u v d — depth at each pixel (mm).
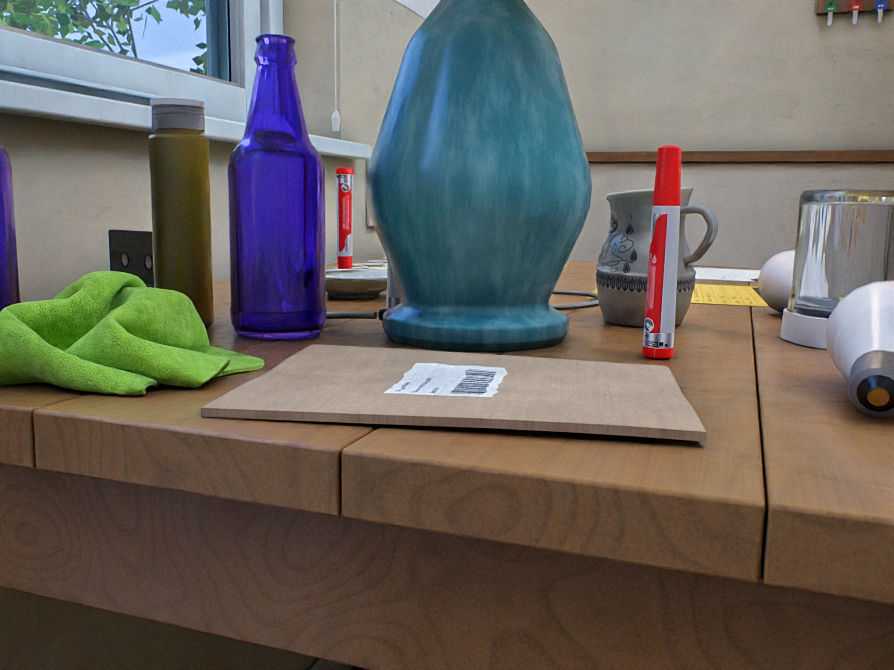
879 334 384
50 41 912
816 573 257
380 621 359
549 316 546
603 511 277
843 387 432
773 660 304
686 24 1863
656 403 363
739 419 363
